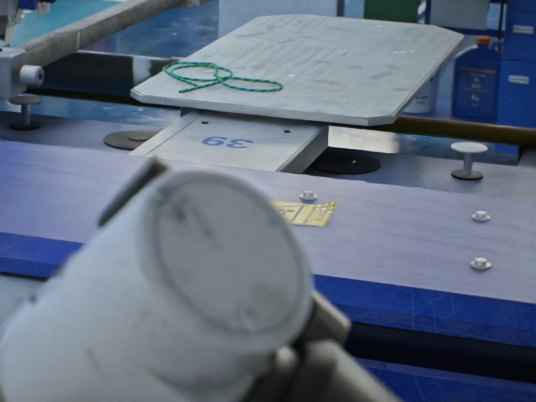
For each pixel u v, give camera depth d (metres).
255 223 0.442
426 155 5.200
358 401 0.456
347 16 7.888
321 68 2.602
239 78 2.476
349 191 1.811
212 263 0.423
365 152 2.375
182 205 0.428
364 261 1.563
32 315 0.462
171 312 0.406
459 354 1.601
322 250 1.593
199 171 0.439
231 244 0.432
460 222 1.705
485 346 1.589
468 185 2.211
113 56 3.226
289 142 2.199
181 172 0.435
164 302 0.406
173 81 2.462
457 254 1.595
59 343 0.443
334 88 2.451
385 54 2.743
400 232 1.662
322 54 2.723
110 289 0.421
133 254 0.412
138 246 0.411
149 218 0.417
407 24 3.056
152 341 0.416
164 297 0.407
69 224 1.650
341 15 4.641
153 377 0.426
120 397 0.438
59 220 1.663
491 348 1.588
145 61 3.200
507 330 1.453
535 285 1.509
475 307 1.469
